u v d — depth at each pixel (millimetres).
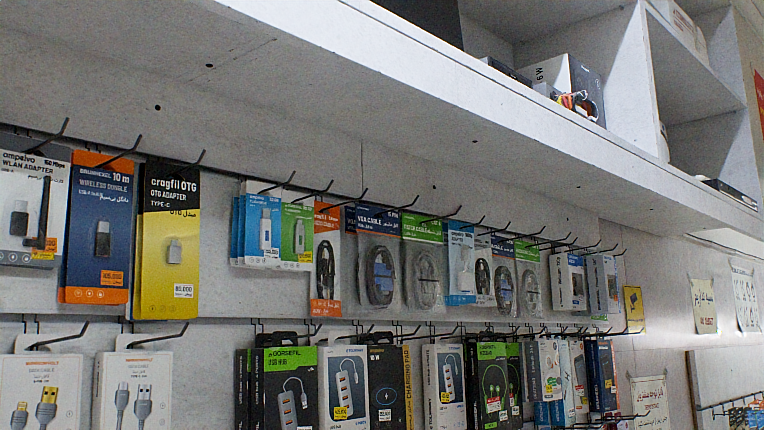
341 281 1078
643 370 2062
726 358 2652
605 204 1793
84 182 752
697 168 2309
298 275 1010
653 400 2078
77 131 783
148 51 809
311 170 1065
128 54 815
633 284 2107
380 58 746
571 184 1557
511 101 965
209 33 770
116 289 765
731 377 2665
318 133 1090
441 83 833
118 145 819
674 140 2371
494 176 1459
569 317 1669
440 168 1340
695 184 1615
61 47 784
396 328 1160
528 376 1378
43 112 757
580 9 1533
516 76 1156
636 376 2013
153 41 784
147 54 817
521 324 1519
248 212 904
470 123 1111
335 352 945
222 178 930
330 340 960
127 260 779
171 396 790
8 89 731
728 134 2258
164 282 796
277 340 891
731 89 2093
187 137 898
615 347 1929
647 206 1841
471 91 885
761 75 4398
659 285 2286
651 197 1728
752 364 2944
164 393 784
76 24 738
